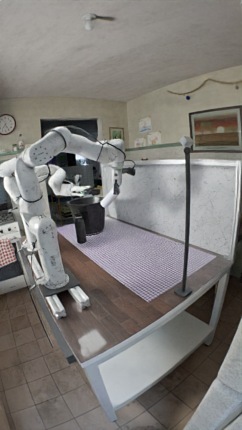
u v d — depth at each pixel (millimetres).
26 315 1667
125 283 907
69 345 558
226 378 151
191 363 1116
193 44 1125
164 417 750
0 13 505
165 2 646
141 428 693
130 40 1118
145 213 1597
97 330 629
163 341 1116
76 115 2481
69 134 673
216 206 1052
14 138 2069
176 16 781
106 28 933
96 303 776
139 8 720
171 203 1339
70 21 791
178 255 1134
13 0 444
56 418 733
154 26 921
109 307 749
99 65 1536
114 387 814
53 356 1228
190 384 952
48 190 4491
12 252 1779
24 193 675
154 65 1590
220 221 1051
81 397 907
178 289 809
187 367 1089
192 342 1072
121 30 972
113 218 1983
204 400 187
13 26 673
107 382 846
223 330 1356
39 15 652
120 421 746
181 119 2178
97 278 963
